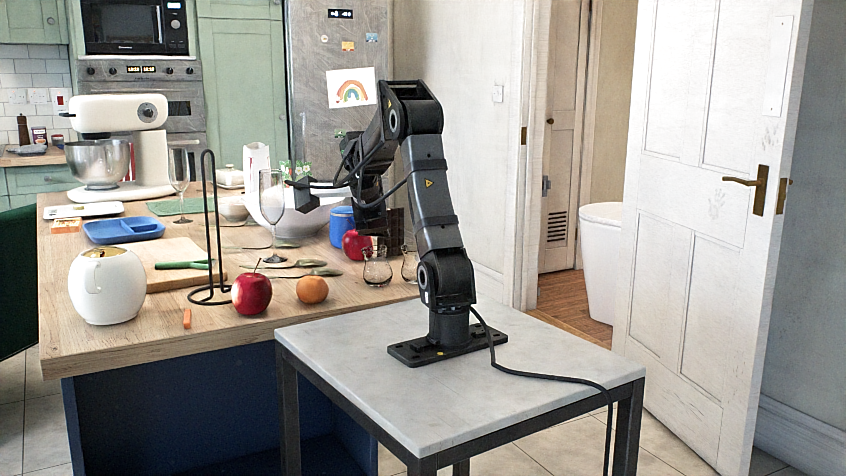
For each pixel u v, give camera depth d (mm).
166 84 3593
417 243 1132
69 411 1165
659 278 2682
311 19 3813
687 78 2433
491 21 3755
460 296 1099
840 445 2274
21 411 2790
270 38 3823
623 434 1055
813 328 2331
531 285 3903
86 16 3379
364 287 1463
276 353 1176
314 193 1441
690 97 2420
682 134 2479
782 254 2400
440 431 850
